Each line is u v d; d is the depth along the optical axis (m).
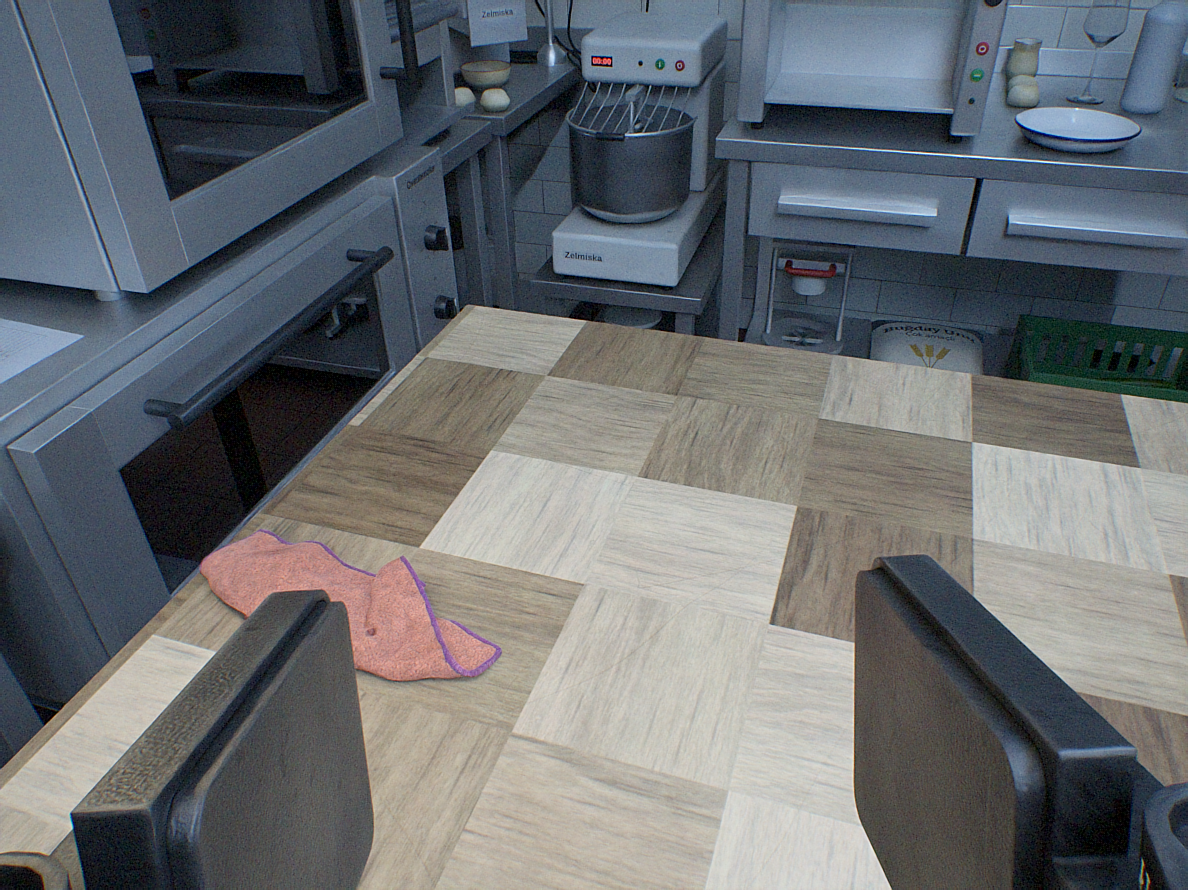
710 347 1.126
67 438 0.867
